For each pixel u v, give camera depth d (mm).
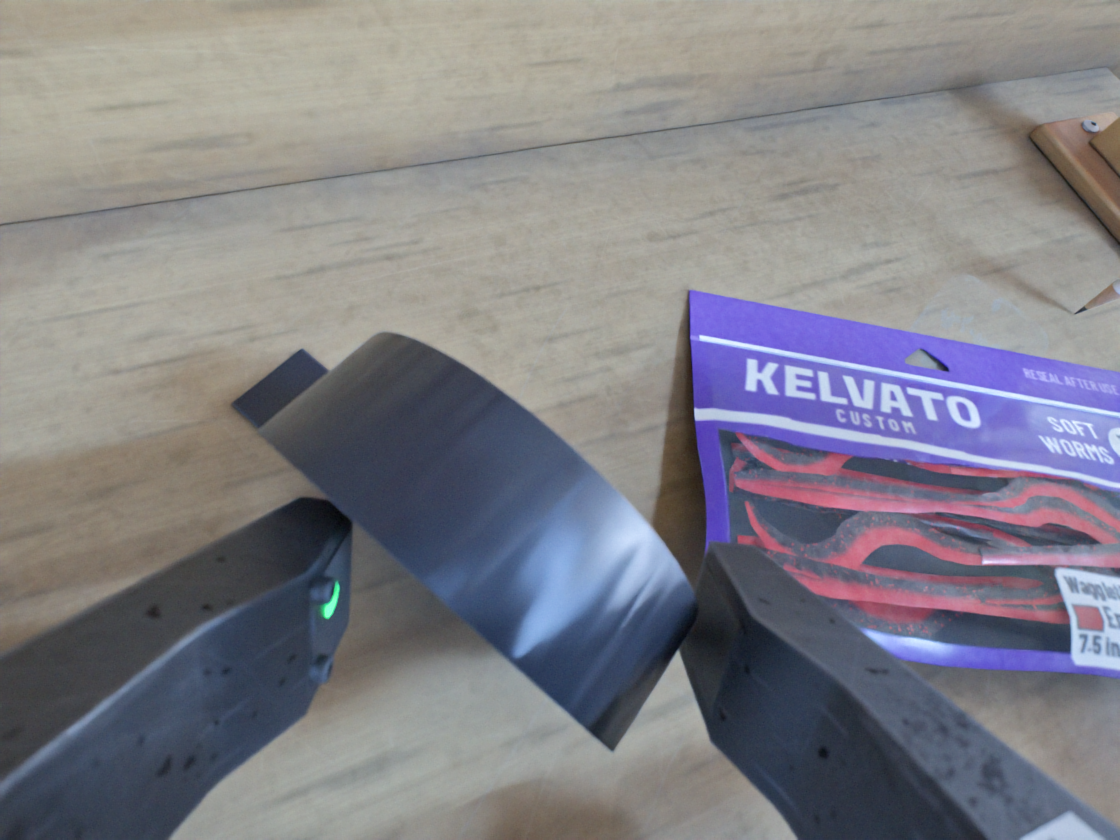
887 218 217
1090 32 253
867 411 168
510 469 68
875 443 161
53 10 121
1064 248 225
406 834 119
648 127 213
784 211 210
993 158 242
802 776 73
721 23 182
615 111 200
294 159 173
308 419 75
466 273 178
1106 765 146
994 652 136
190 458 143
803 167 222
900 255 210
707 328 180
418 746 125
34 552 130
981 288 209
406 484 66
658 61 187
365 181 187
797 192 215
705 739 134
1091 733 148
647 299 184
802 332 186
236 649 64
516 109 185
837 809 67
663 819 127
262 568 70
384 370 78
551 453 70
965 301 205
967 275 211
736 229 203
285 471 145
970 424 172
